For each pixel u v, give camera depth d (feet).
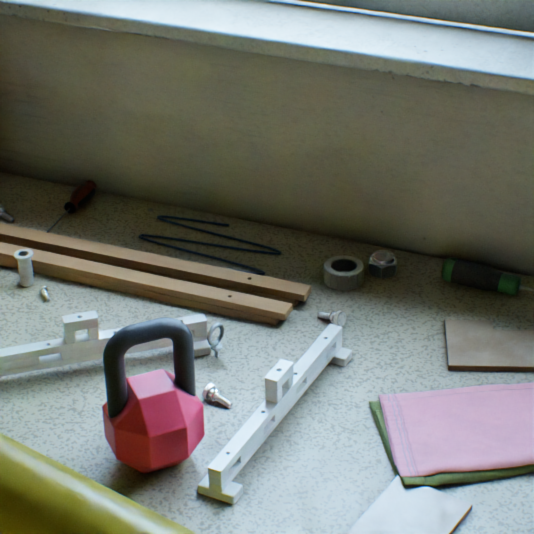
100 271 6.224
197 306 6.075
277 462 5.213
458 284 6.208
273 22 6.212
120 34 6.521
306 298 6.069
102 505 2.600
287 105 6.358
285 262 6.386
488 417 5.356
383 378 5.637
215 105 6.508
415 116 6.134
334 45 5.988
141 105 6.670
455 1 6.107
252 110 6.443
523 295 6.125
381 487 5.086
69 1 6.464
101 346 5.681
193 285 6.115
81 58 6.672
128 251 6.362
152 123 6.695
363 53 5.924
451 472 5.095
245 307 5.982
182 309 6.079
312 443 5.302
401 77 6.069
